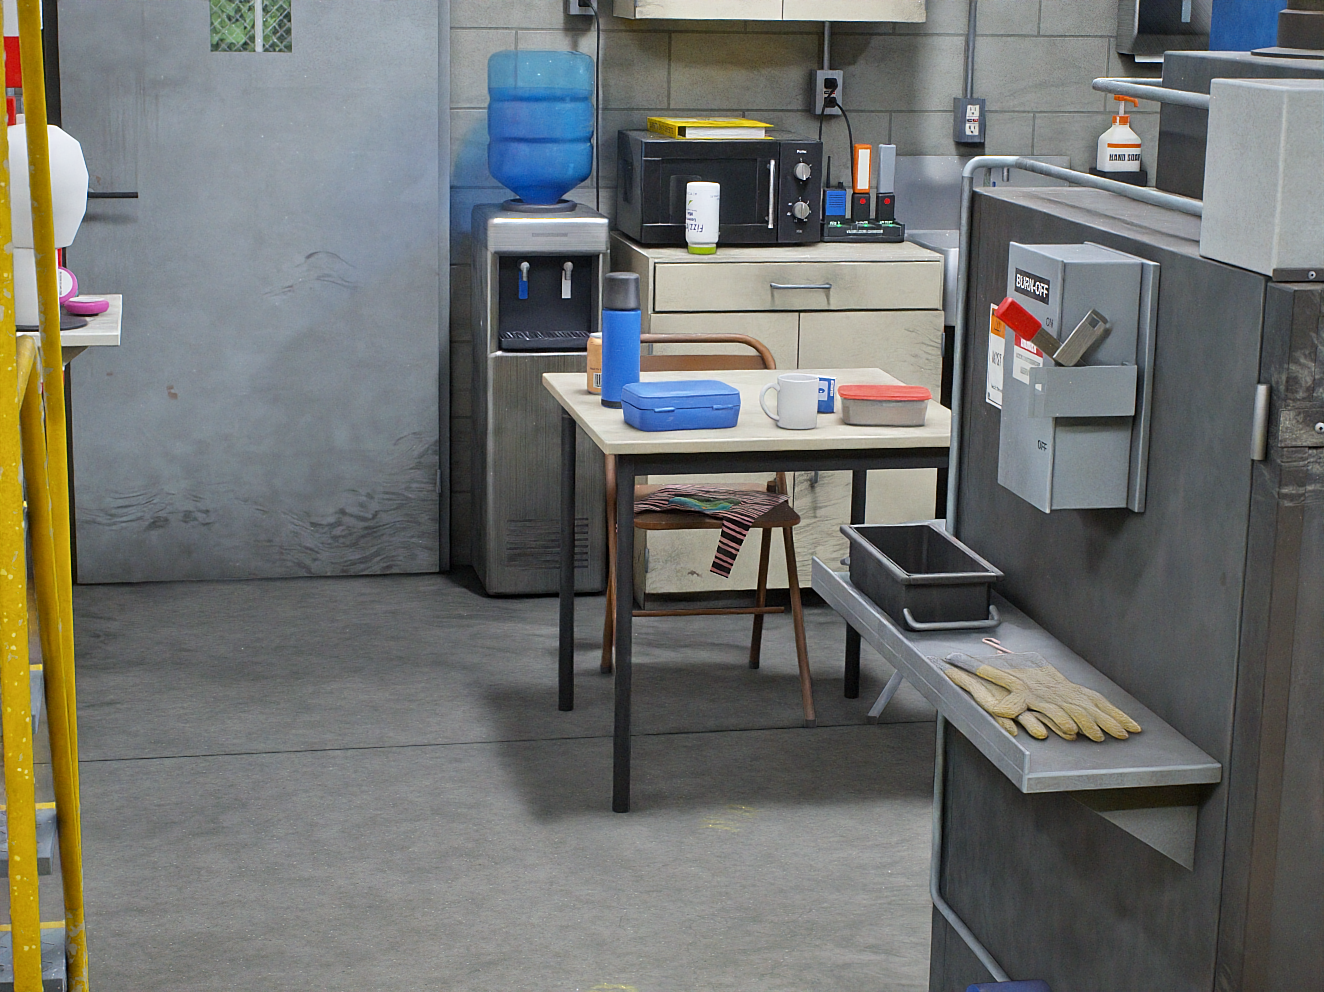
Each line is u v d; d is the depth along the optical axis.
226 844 4.502
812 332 6.015
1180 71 3.467
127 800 4.721
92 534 6.245
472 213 6.275
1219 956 2.759
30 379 2.533
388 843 4.523
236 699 5.365
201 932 4.100
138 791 4.773
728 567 5.138
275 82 6.088
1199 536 2.776
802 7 6.084
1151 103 6.680
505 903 4.251
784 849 4.533
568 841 4.552
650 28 6.350
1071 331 2.882
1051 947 3.280
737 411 4.648
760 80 6.440
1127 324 2.894
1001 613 3.340
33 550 2.756
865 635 3.275
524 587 6.220
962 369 3.553
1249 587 2.657
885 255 6.043
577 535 6.219
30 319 4.320
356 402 6.310
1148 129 6.694
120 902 4.221
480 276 6.156
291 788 4.807
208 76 6.051
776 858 4.488
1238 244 2.656
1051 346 2.861
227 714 5.259
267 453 6.291
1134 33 6.494
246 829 4.580
